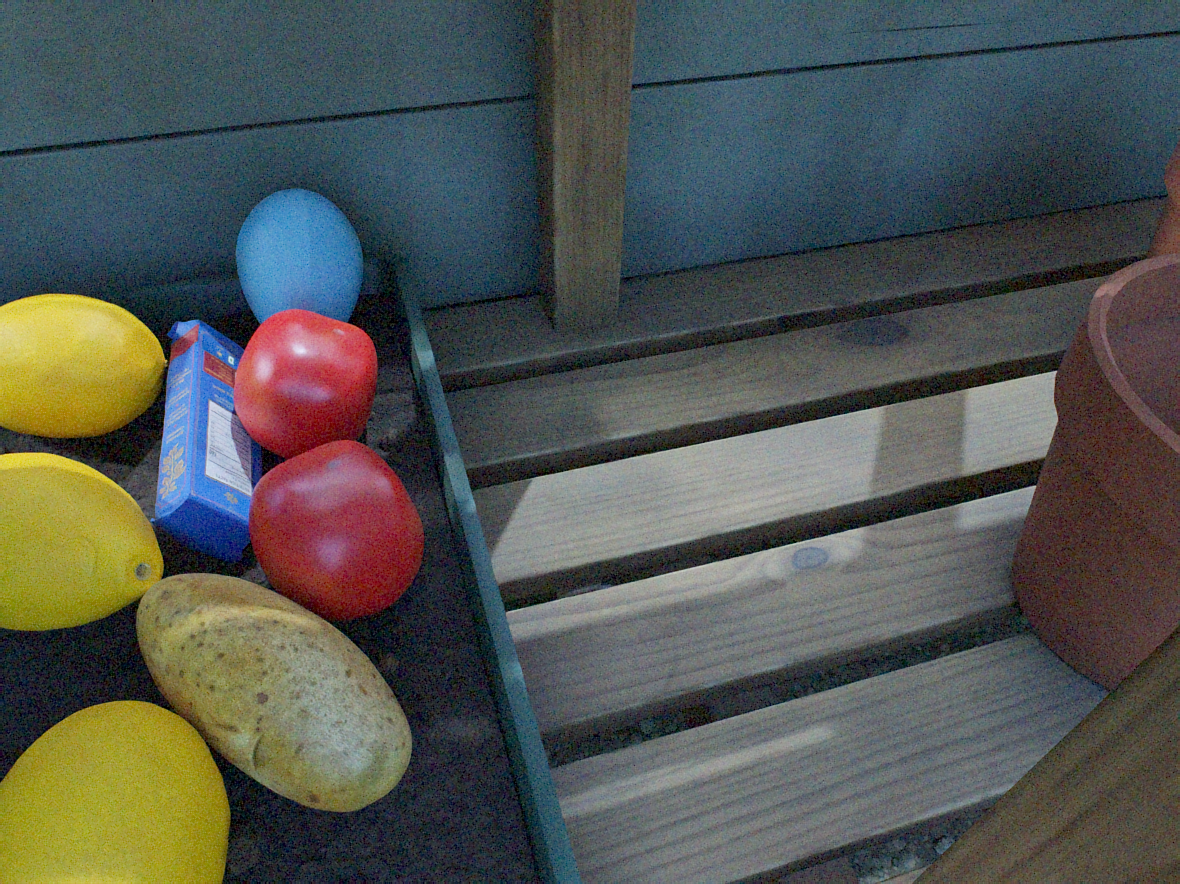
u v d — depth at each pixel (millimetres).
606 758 324
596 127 409
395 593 299
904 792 319
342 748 240
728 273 543
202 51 397
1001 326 514
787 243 591
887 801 316
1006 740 334
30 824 204
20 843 201
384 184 472
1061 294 539
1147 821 127
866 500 419
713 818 310
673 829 307
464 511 334
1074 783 141
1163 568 284
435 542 345
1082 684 352
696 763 324
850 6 476
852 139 543
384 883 256
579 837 304
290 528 275
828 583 383
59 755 216
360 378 344
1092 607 324
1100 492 295
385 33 415
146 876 206
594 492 415
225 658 245
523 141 478
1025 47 535
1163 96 594
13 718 287
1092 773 136
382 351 426
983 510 415
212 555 324
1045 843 151
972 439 448
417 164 469
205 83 408
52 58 381
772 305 521
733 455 435
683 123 499
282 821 265
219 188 447
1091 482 298
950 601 378
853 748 330
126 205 439
